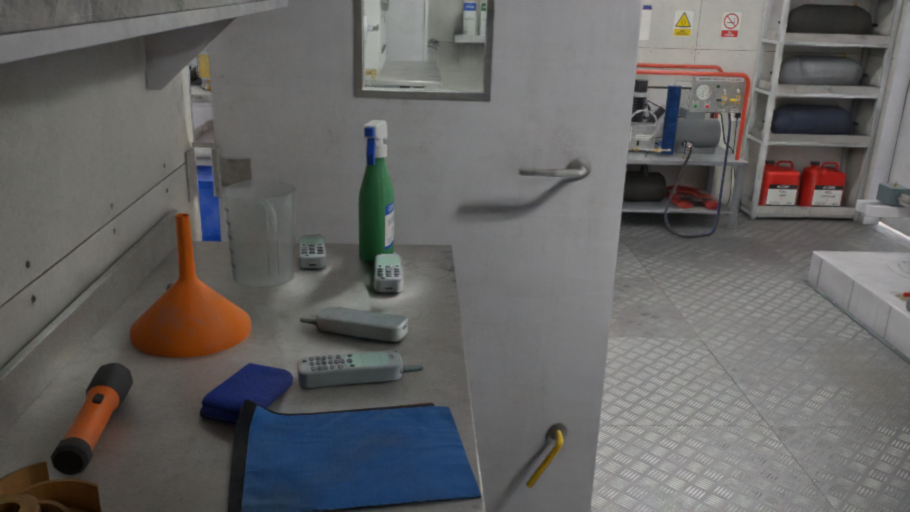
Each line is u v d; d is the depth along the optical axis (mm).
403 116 1643
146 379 1006
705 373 3103
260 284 1327
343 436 889
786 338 3441
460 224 1721
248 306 1238
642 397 2905
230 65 1607
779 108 5135
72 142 1083
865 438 2684
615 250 1743
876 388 3029
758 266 4331
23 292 953
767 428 2727
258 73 1613
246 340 1122
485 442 1898
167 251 1448
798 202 5399
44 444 862
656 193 5019
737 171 4857
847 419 2801
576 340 1813
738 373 3112
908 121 4915
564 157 1674
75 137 1093
